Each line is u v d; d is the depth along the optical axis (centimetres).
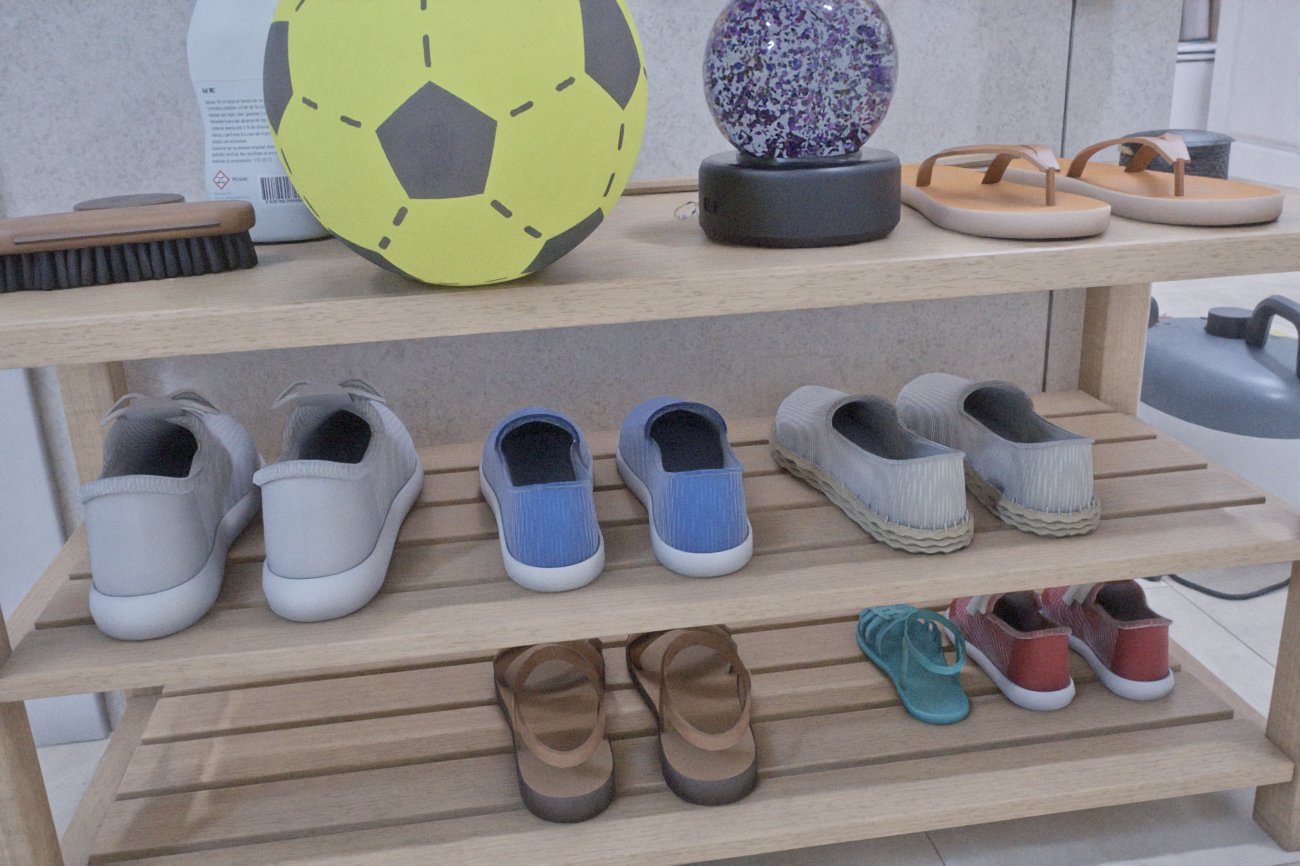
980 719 87.1
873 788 79.9
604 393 100.2
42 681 65.1
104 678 65.6
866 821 76.8
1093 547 74.7
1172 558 73.7
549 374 98.9
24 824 67.5
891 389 104.1
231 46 72.3
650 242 71.6
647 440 82.2
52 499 94.7
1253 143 328.6
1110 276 65.7
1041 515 76.0
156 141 88.4
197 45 72.8
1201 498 81.4
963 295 64.9
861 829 76.9
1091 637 93.5
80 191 88.8
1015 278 64.9
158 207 67.1
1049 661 86.8
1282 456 119.7
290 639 67.6
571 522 71.0
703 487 71.3
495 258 57.2
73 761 99.6
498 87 51.5
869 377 103.4
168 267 66.5
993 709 88.3
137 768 85.6
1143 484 84.2
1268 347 127.7
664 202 87.2
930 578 71.6
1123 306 100.2
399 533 81.3
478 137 51.9
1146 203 70.7
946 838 85.8
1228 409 121.8
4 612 97.1
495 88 51.4
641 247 70.1
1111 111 98.8
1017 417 89.3
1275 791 83.2
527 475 86.8
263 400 96.0
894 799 78.6
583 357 98.9
